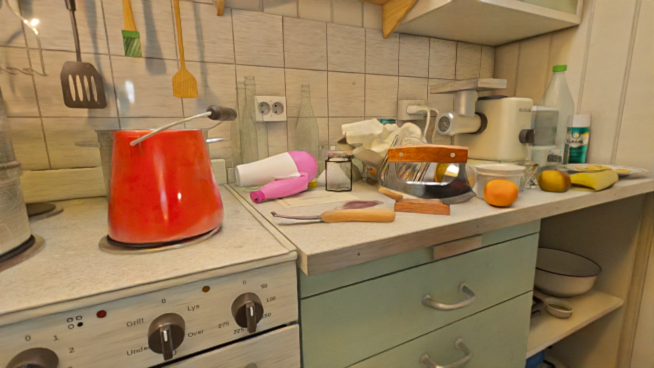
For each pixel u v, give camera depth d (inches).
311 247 16.70
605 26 40.85
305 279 17.57
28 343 11.83
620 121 40.52
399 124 46.99
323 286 18.20
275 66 37.19
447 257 22.99
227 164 36.41
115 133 16.61
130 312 13.23
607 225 41.94
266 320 16.21
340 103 41.90
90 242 18.15
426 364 22.86
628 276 40.57
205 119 34.58
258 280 15.66
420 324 22.57
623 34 39.38
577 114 44.57
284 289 16.41
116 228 16.44
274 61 37.04
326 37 39.67
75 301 12.11
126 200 16.15
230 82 35.17
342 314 19.16
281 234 18.41
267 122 37.78
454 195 22.13
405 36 45.00
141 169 16.07
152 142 16.17
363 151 29.19
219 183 35.34
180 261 15.27
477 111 37.94
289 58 37.80
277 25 36.55
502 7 36.10
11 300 12.12
